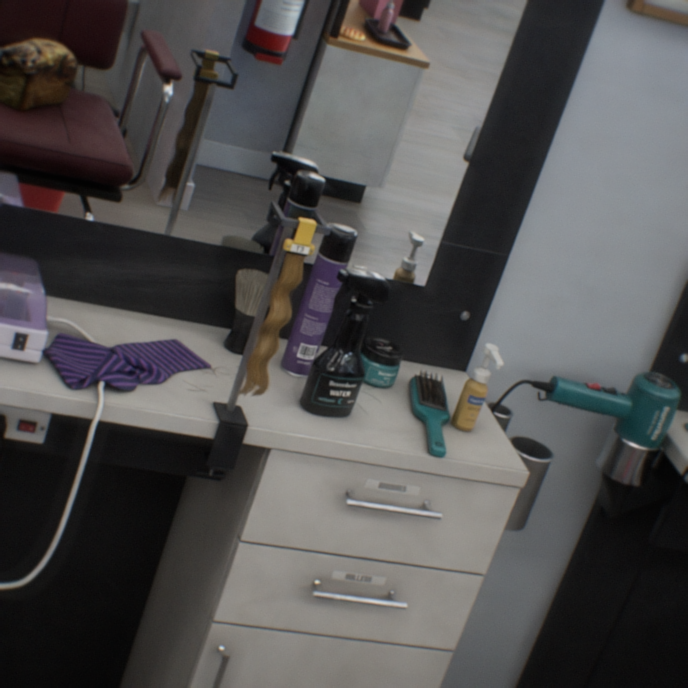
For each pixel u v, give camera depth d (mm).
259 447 2872
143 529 3226
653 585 3558
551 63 3008
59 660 3309
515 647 3582
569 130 3103
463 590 3036
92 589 3257
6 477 3115
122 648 3329
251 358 2702
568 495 3446
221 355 2984
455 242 3116
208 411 2794
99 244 2964
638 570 3532
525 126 3049
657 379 3222
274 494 2864
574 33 2994
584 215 3184
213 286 3046
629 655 3625
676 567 3551
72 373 2732
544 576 3519
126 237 2970
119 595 3276
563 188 3150
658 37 3064
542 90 3026
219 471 3004
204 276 3034
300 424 2851
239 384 2786
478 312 3188
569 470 3421
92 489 3165
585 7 2978
